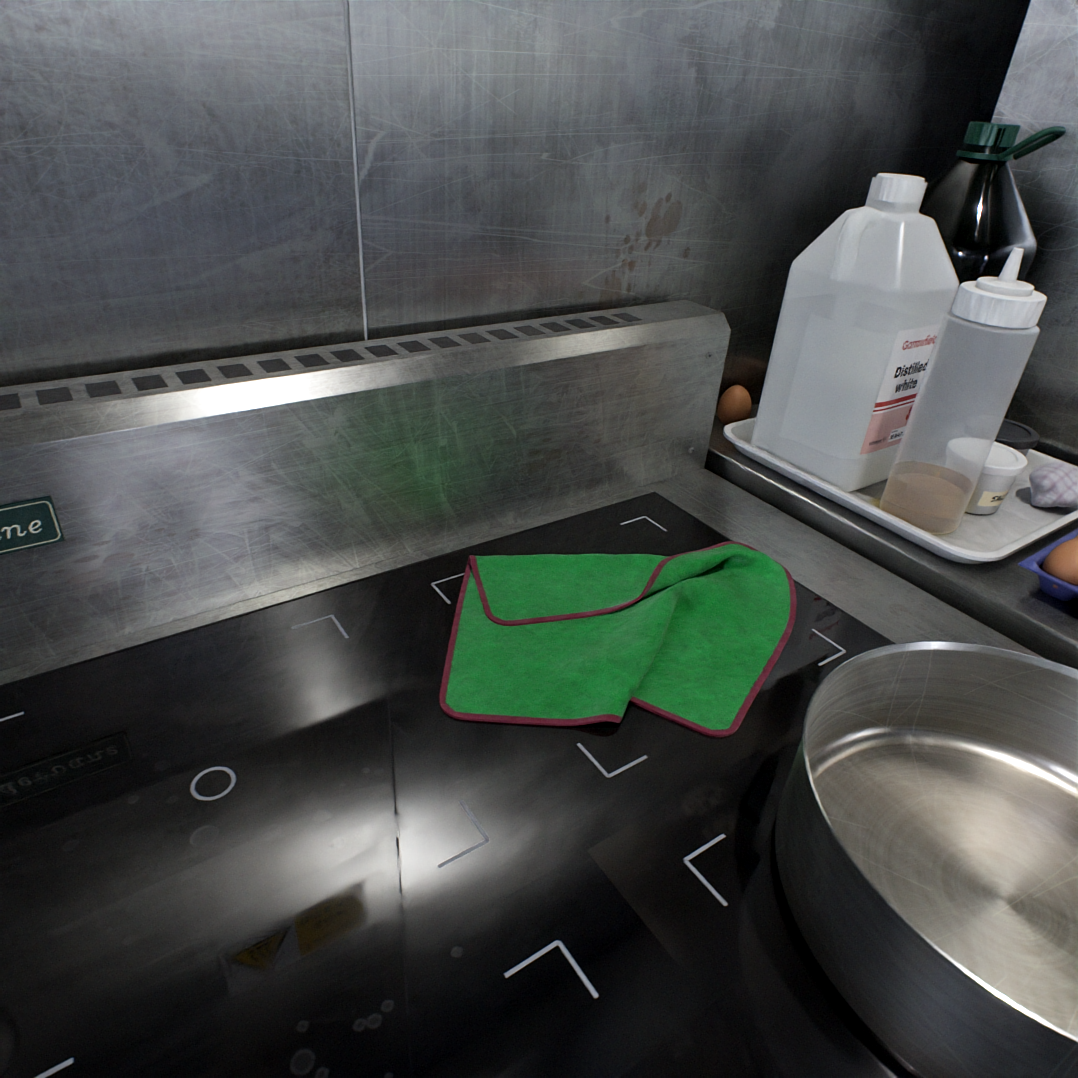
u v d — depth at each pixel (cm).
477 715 54.1
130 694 54.1
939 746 53.5
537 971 39.1
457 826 46.3
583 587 68.1
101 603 57.4
